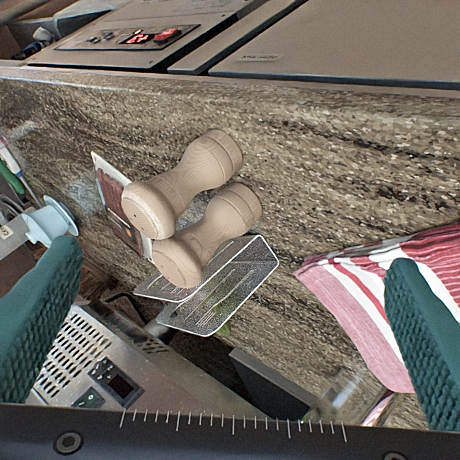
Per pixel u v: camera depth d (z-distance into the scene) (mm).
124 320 937
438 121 295
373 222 392
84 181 844
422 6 506
